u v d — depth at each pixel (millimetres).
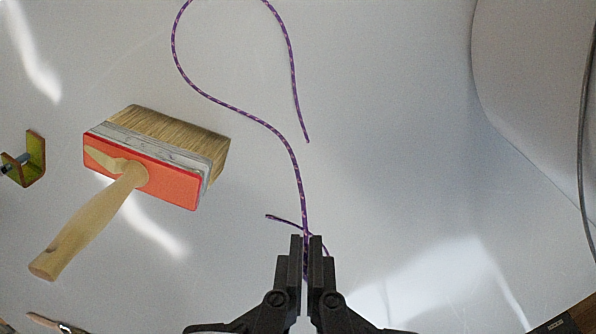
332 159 250
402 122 233
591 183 96
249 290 335
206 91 223
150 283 343
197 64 213
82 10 184
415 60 208
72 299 396
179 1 188
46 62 203
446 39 199
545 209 277
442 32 196
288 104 228
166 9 190
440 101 223
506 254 311
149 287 348
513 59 141
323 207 273
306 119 234
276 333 100
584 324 761
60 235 101
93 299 385
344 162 251
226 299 347
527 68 128
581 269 344
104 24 192
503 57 152
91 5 183
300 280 126
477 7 179
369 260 307
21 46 193
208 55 209
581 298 394
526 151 171
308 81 219
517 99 149
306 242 151
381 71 214
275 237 292
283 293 120
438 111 227
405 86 219
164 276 332
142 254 315
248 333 104
